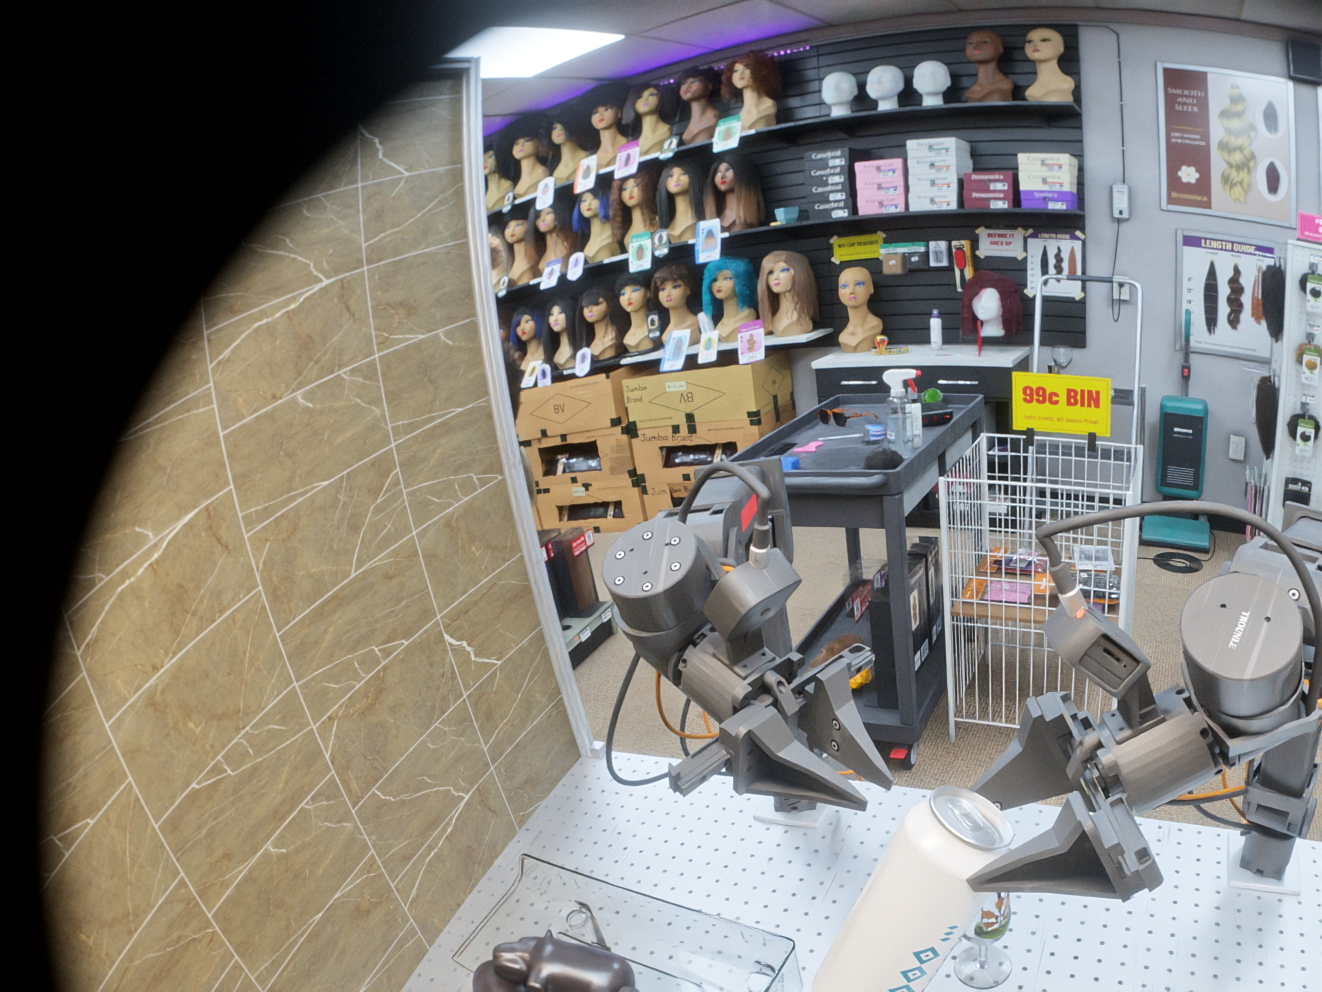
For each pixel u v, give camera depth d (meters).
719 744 0.502
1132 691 0.431
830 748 0.542
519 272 3.357
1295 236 2.713
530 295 3.657
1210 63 2.224
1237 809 0.884
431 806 0.882
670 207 3.113
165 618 0.449
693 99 2.599
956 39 2.391
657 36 2.061
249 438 0.492
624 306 3.402
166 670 0.463
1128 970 0.859
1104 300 3.192
